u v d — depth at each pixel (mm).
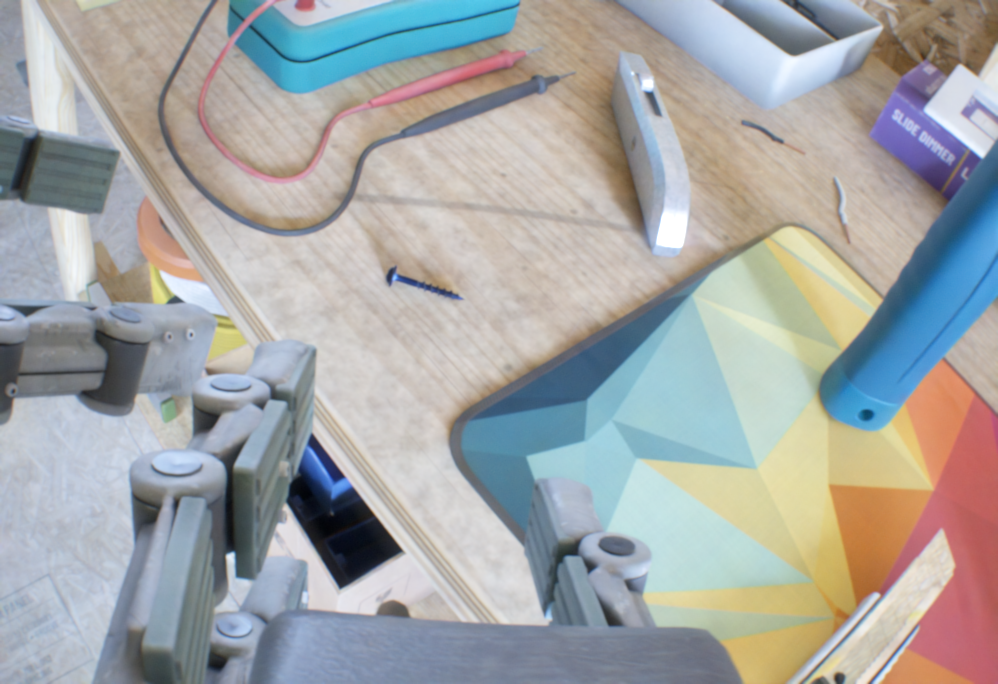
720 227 434
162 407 972
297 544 804
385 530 952
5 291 1316
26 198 211
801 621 297
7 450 1140
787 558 314
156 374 193
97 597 1044
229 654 160
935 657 295
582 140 454
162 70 420
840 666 274
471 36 484
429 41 465
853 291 427
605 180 436
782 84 508
